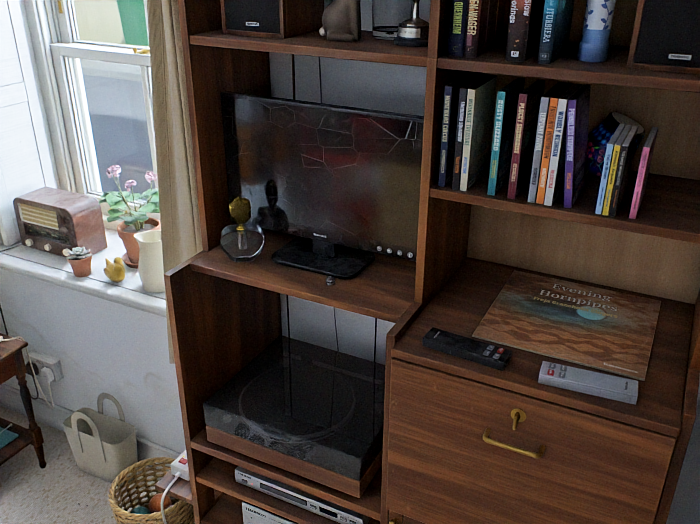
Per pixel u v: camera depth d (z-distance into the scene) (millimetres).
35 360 2697
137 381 2515
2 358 2351
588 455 1196
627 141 1158
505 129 1248
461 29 1199
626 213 1204
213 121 1553
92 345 2552
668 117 1344
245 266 1569
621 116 1332
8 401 2956
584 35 1170
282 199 1570
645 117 1363
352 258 1583
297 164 1513
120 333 2448
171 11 1628
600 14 1140
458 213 1524
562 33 1193
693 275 1442
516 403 1220
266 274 1534
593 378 1190
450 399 1283
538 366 1254
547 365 1224
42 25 2511
